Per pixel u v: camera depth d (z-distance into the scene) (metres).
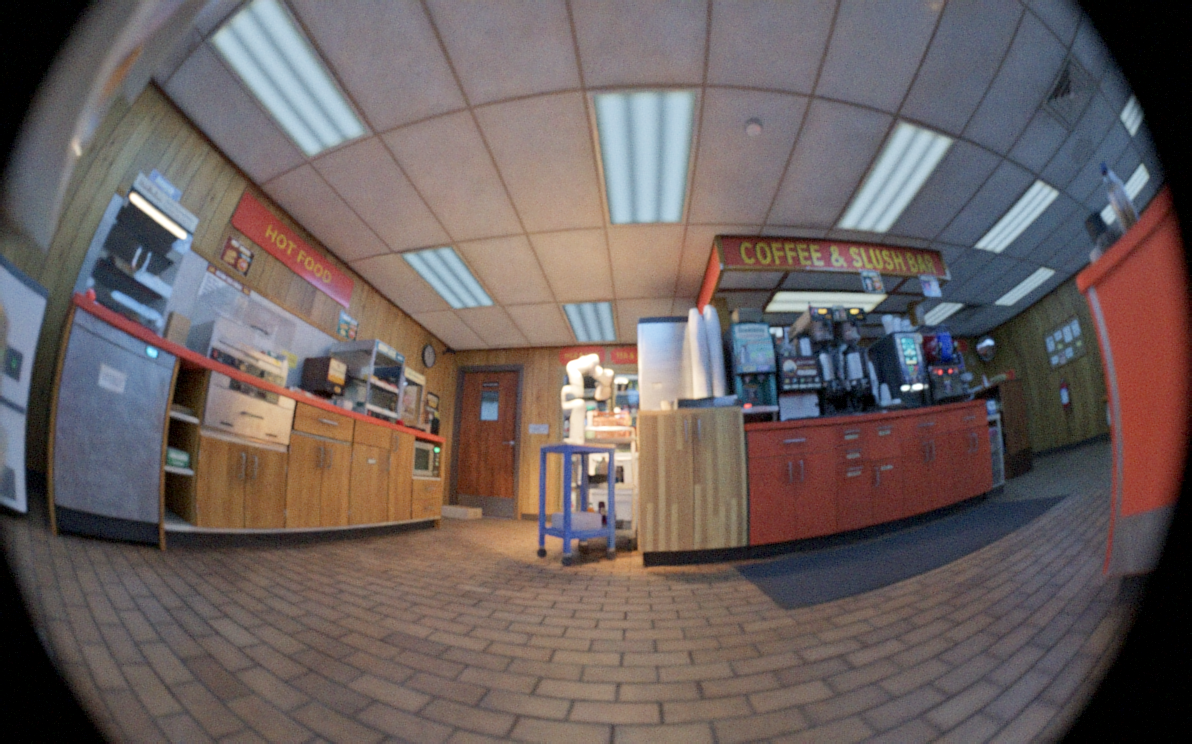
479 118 1.773
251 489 1.358
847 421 2.145
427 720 0.498
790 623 0.977
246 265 1.942
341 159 1.905
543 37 1.316
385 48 1.245
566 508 2.227
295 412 1.761
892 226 2.322
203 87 0.985
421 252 3.021
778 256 2.693
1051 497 0.991
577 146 2.007
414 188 2.270
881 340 2.540
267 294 2.162
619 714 0.590
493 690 0.676
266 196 2.022
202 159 1.357
